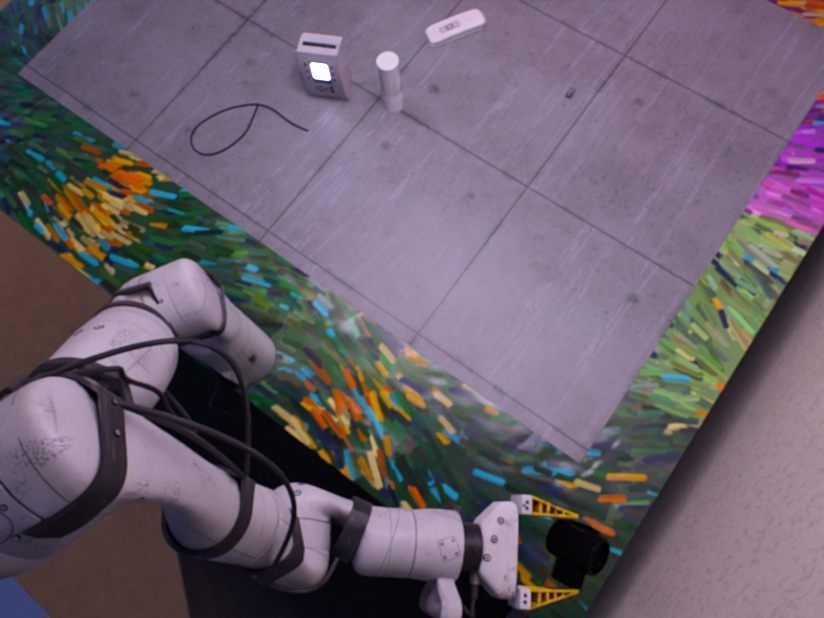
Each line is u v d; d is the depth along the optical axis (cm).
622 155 110.2
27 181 116.0
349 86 116.7
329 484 184.8
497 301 104.0
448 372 101.2
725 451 98.9
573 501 94.5
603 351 100.6
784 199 106.2
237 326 85.3
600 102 113.4
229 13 124.0
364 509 63.7
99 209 113.4
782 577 59.9
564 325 102.2
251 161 114.2
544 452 96.8
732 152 109.1
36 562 35.6
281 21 122.7
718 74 113.6
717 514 84.8
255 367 97.5
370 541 62.4
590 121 112.4
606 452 96.3
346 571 177.8
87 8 126.4
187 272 72.9
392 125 114.6
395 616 173.7
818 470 67.6
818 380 84.1
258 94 118.2
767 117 110.6
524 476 96.0
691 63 114.6
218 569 180.0
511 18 119.7
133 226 112.1
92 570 181.9
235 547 50.1
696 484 100.9
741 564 69.1
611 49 116.4
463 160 111.7
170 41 122.9
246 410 48.5
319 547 61.4
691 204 106.8
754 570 65.6
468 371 101.0
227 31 122.8
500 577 66.3
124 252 110.7
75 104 120.1
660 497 114.3
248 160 114.3
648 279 103.5
